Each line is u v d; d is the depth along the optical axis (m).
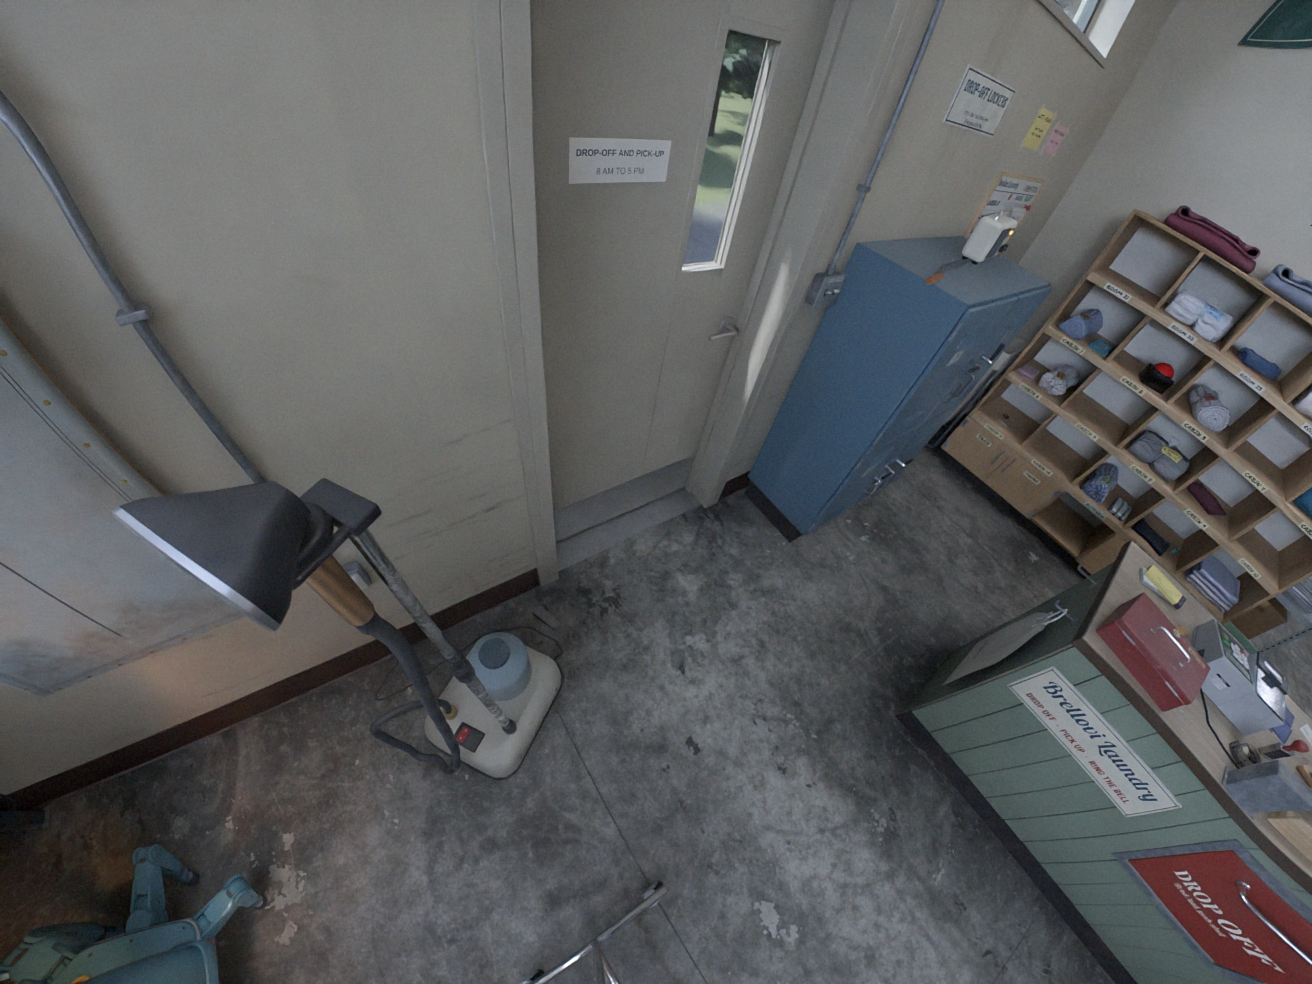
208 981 0.694
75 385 0.510
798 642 1.821
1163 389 1.734
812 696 1.676
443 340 0.831
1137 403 2.070
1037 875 1.267
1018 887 1.277
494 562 1.507
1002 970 1.100
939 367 1.318
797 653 1.788
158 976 0.603
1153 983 0.931
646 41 0.755
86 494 0.569
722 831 1.338
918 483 2.609
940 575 2.164
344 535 0.336
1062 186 1.931
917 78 0.973
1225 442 1.592
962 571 2.201
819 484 1.844
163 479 0.684
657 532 2.092
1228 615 1.679
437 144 0.596
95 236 0.425
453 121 0.586
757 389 1.647
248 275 0.572
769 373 1.611
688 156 0.985
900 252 1.335
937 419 1.879
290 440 0.787
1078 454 2.393
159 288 0.512
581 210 0.945
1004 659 1.317
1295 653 2.112
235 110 0.437
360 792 1.252
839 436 1.667
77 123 0.344
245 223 0.527
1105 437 1.985
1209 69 1.298
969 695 1.327
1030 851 1.270
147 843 1.008
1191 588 1.802
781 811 1.397
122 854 0.965
